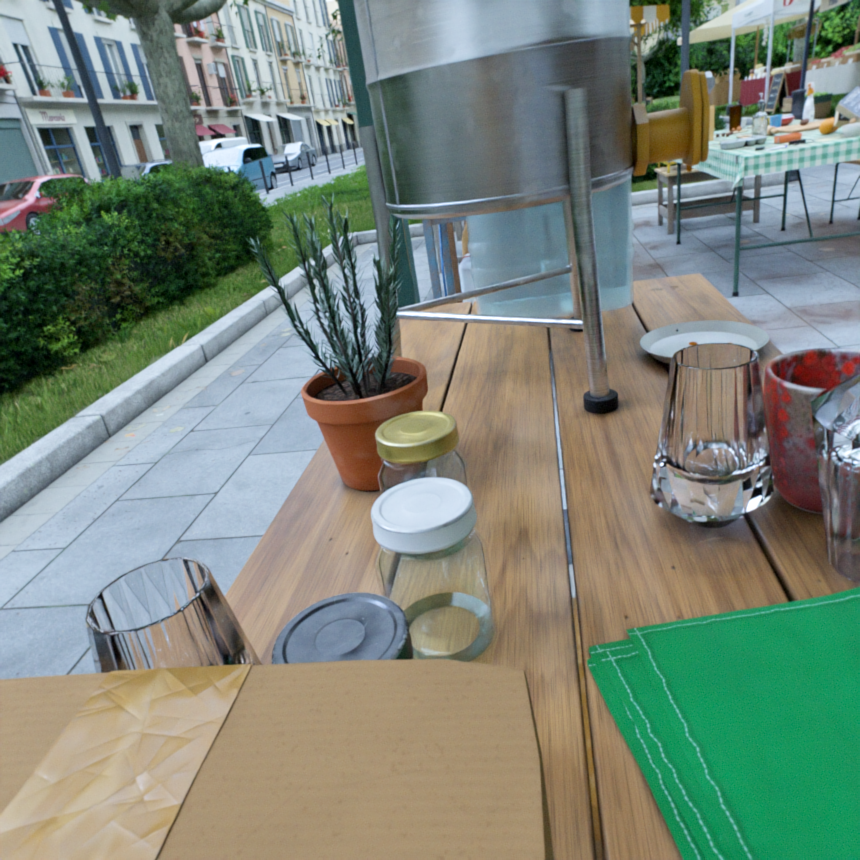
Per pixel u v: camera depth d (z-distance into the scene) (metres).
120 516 2.405
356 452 0.572
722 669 0.356
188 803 0.177
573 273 0.893
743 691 0.341
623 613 0.410
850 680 0.339
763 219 5.441
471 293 0.846
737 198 3.487
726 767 0.306
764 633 0.374
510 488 0.564
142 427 3.200
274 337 4.394
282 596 0.477
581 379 0.764
